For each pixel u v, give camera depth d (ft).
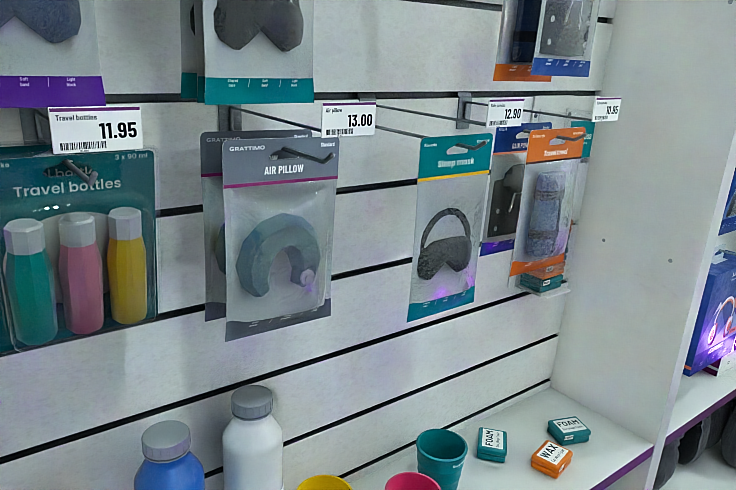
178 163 1.953
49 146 1.527
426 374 3.077
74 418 1.994
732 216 3.420
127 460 2.163
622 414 3.504
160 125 1.882
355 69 2.263
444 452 2.960
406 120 2.491
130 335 2.028
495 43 2.675
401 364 2.933
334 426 2.777
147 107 1.841
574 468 3.141
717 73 2.795
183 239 2.042
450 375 3.260
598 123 3.326
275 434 2.230
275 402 2.510
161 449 1.909
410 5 2.331
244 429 2.179
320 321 2.530
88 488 2.101
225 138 1.794
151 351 2.093
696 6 2.821
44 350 1.868
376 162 2.460
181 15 1.606
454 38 2.519
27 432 1.911
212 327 2.215
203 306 2.205
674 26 2.916
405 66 2.405
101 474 2.115
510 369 3.553
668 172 3.056
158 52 1.813
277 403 2.519
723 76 2.777
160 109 1.867
